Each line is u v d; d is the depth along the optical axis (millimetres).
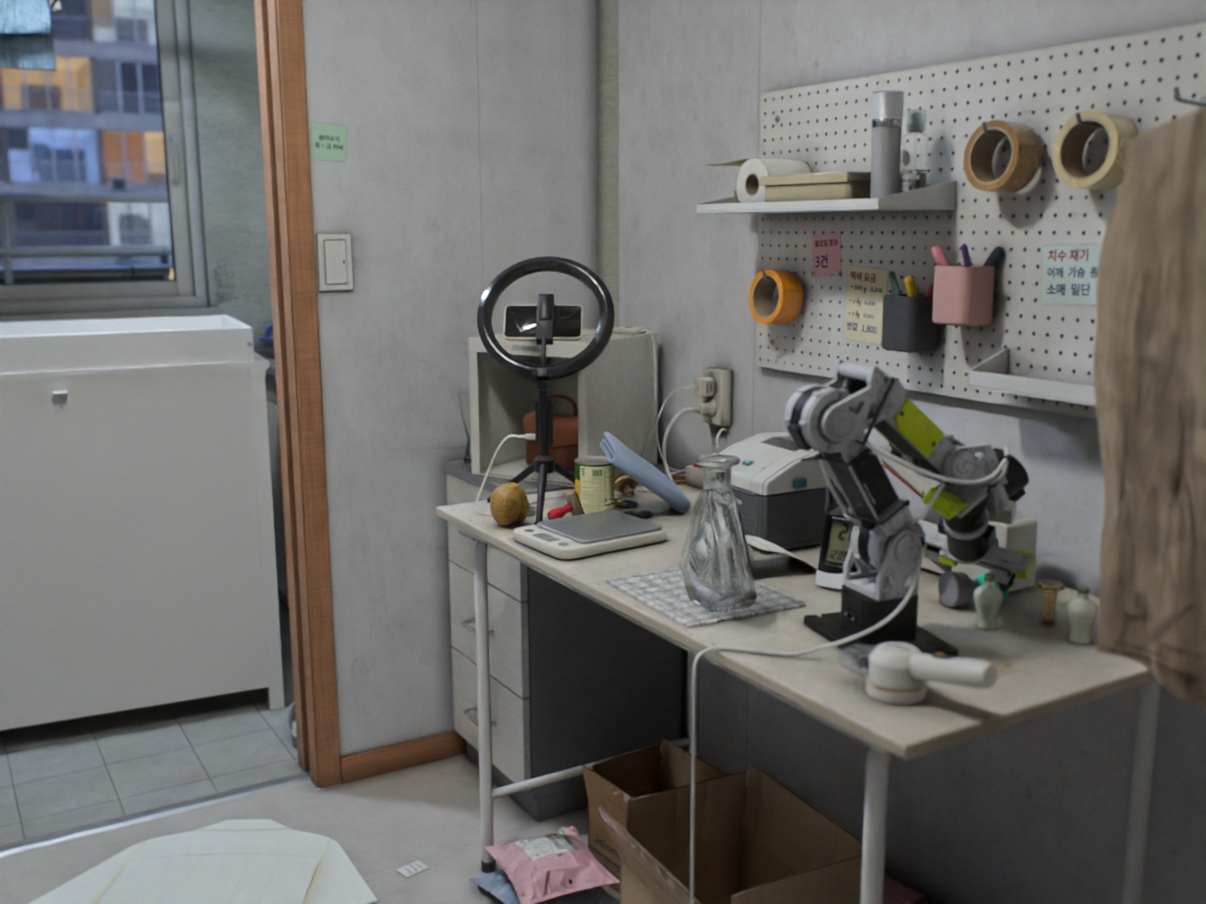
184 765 2818
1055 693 1347
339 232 2519
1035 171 1696
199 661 3039
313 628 2619
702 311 2505
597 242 2850
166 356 2880
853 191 1850
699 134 2451
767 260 2269
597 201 2832
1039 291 1733
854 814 2241
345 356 2570
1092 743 1756
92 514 2869
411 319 2635
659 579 1776
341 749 2713
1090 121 1576
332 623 2641
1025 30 1732
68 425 2813
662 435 2688
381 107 2523
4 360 2732
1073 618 1501
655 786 2416
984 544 1557
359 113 2501
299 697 2752
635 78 2637
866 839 1338
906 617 1486
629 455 2162
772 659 1457
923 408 1983
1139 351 1182
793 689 1366
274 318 2611
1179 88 1515
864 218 2031
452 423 2727
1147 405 1183
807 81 2150
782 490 1913
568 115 2756
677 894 1750
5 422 2755
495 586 2530
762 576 1803
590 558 1906
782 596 1692
